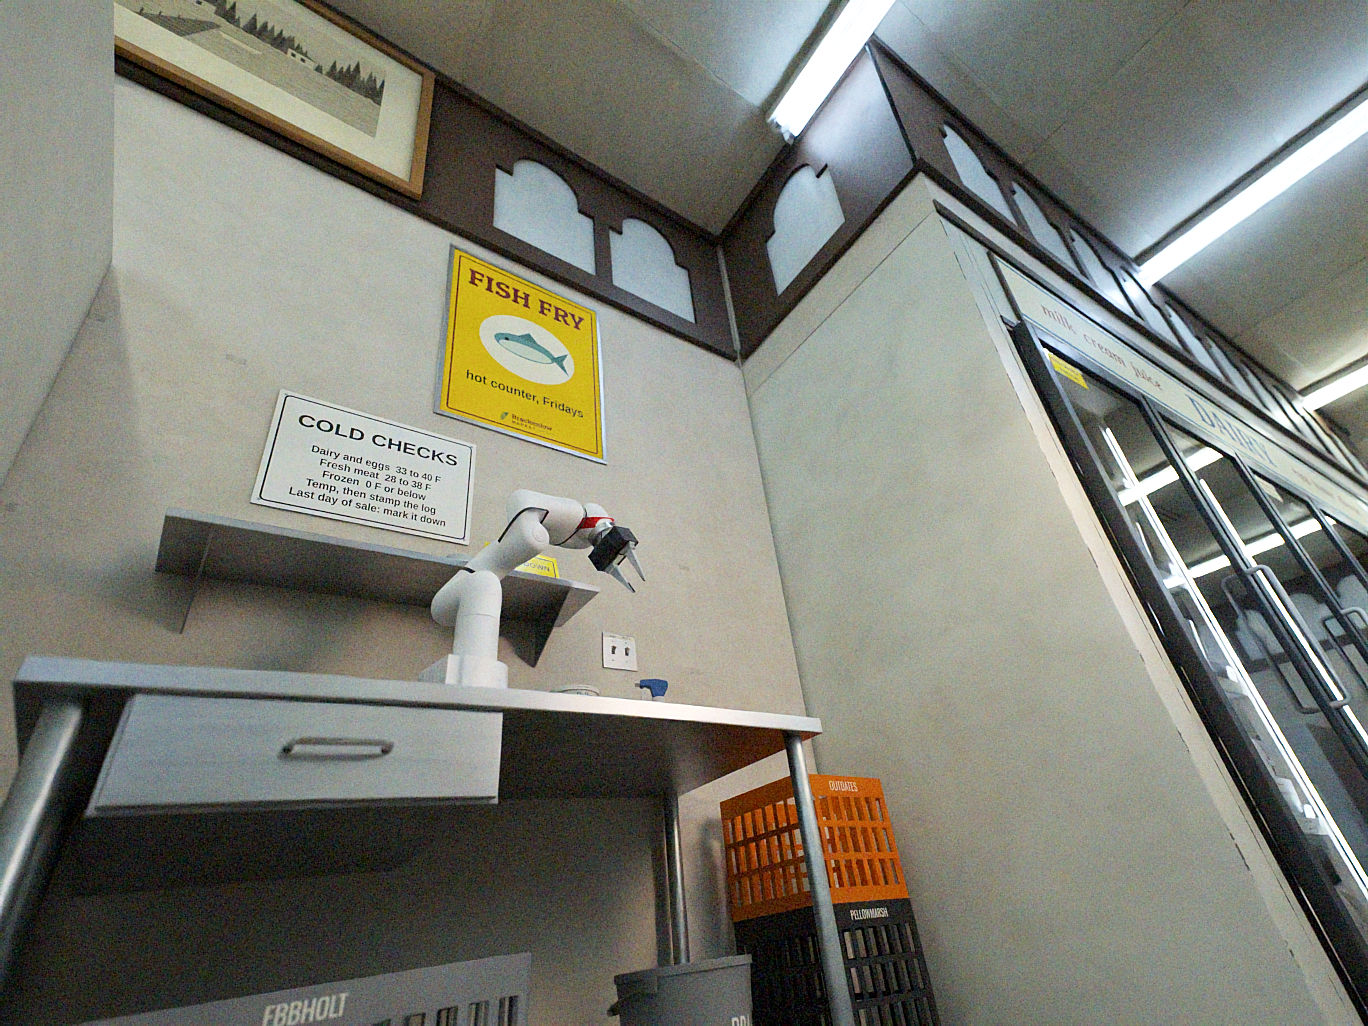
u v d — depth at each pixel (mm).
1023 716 1818
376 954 1441
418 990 1018
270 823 1017
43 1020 1181
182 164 2080
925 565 2169
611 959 1688
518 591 1811
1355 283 4684
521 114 3129
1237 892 1419
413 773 1057
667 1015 1268
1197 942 1453
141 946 1273
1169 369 3417
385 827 1146
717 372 3174
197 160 2115
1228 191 3953
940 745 1992
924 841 1972
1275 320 4874
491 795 1105
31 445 1536
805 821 1472
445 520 1980
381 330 2187
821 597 2513
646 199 3469
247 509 1705
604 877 1765
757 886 1928
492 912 1589
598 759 1522
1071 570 1800
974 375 2185
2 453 1414
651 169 3390
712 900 1906
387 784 1031
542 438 2345
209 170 2121
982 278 2418
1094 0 3064
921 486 2252
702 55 3018
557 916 1662
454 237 2585
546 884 1680
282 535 1479
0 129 1051
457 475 2077
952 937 1854
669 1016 1266
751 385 3208
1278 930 1364
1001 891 1775
